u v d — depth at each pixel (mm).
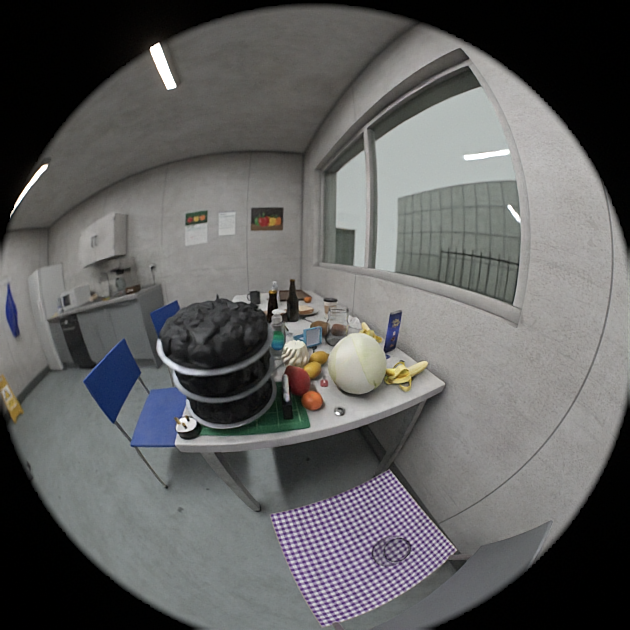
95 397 312
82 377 1048
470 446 375
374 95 419
